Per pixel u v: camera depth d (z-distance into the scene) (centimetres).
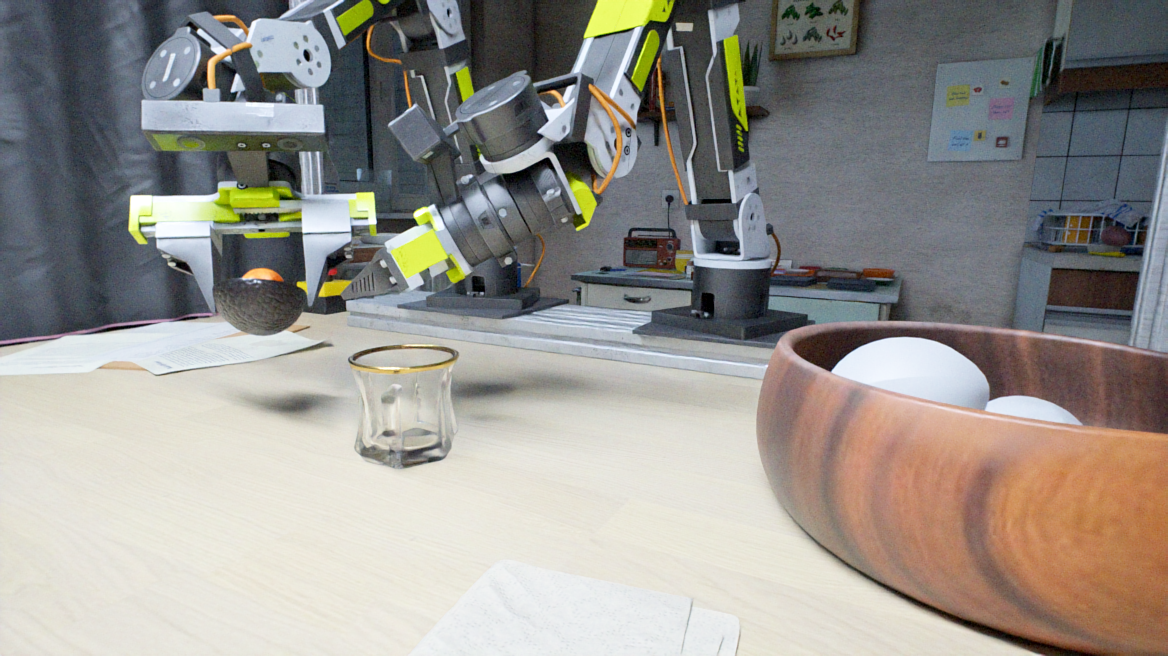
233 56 49.9
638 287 240.5
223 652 26.2
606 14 57.0
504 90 46.1
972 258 242.8
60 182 86.2
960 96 235.3
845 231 262.0
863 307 199.8
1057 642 26.3
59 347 79.8
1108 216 207.9
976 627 28.5
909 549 28.2
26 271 83.9
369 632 27.6
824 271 233.0
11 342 83.4
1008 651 27.0
